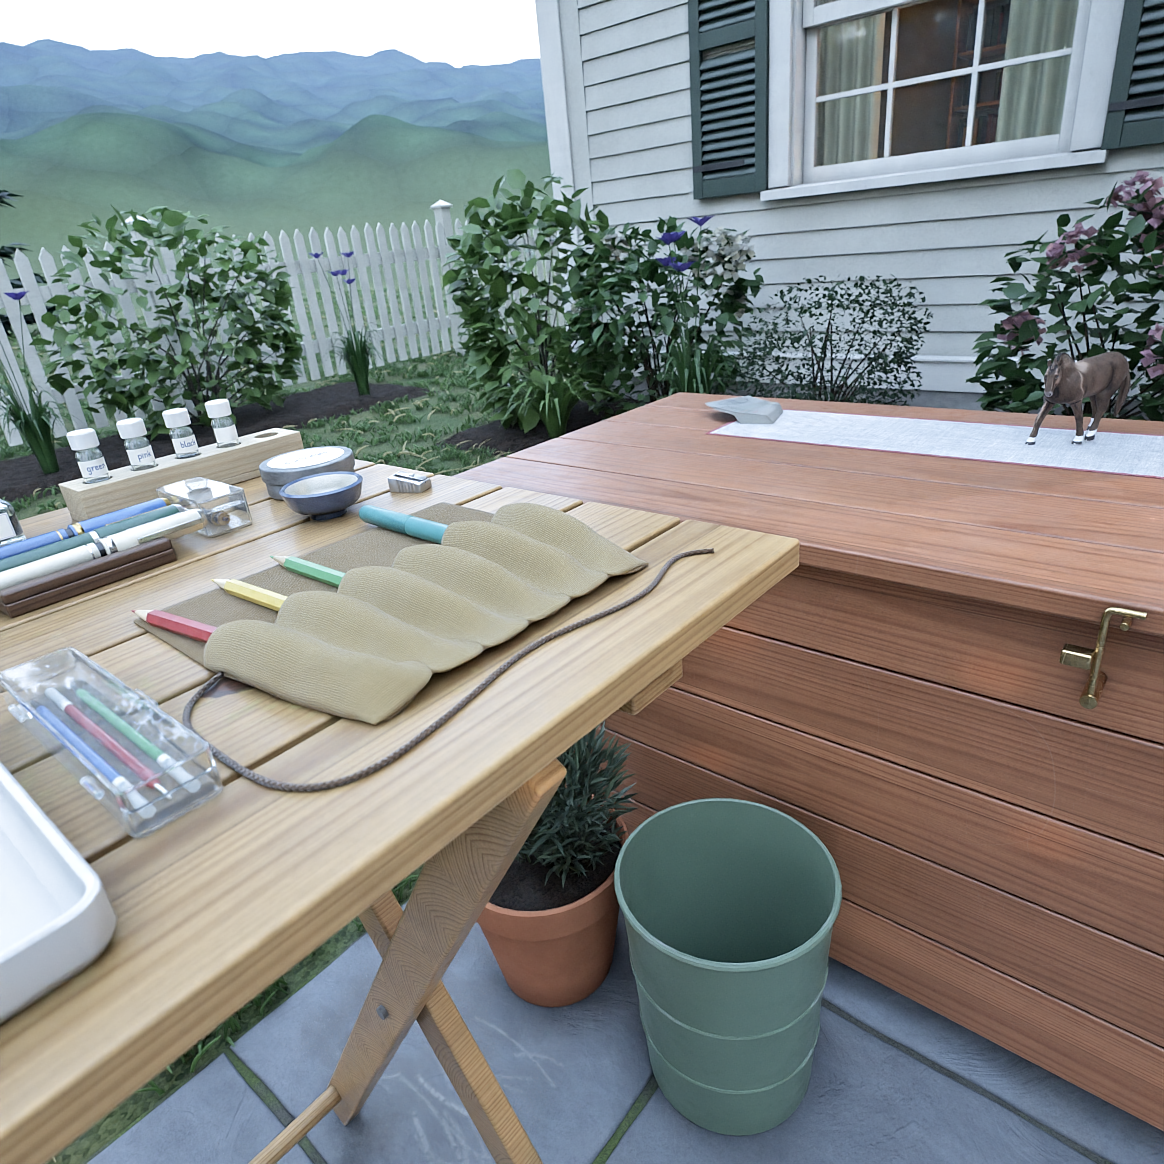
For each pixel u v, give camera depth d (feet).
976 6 17.918
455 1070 1.962
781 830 2.701
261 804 0.779
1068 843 2.176
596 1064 2.841
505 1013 3.061
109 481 1.729
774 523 2.428
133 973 0.604
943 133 19.245
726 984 2.204
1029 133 9.488
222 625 1.067
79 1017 0.572
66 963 0.590
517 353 10.793
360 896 0.696
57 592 1.319
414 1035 3.009
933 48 18.737
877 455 2.981
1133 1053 2.286
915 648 2.258
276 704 0.953
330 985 3.252
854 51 10.366
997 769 2.232
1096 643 1.817
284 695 0.945
